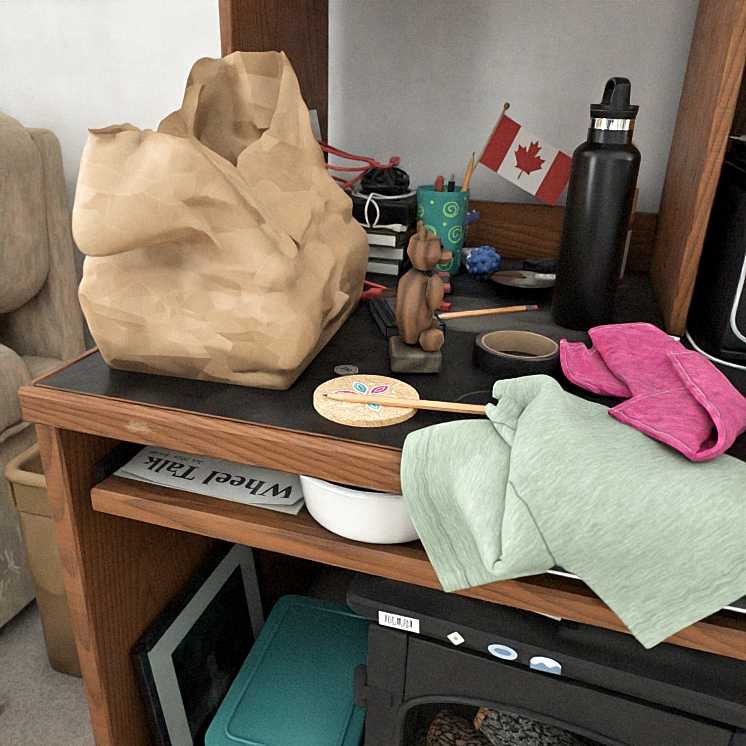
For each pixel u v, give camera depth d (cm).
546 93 105.3
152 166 53.4
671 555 45.1
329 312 70.2
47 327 132.2
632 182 72.7
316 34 104.8
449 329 78.8
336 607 104.4
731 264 72.2
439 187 95.2
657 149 103.6
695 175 75.7
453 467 50.0
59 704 116.7
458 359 70.2
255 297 58.3
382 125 114.5
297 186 71.8
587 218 73.9
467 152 112.0
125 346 62.2
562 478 46.4
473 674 63.2
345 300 73.4
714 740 56.6
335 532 59.9
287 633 99.1
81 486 67.1
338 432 54.8
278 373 60.8
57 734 111.4
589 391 63.7
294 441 53.8
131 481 67.8
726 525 44.6
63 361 134.3
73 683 120.8
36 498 106.8
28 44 128.4
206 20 116.7
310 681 91.3
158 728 83.5
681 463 50.2
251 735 83.5
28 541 111.3
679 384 60.3
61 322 132.0
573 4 99.8
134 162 53.9
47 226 125.2
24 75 131.1
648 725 58.4
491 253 97.0
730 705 54.2
